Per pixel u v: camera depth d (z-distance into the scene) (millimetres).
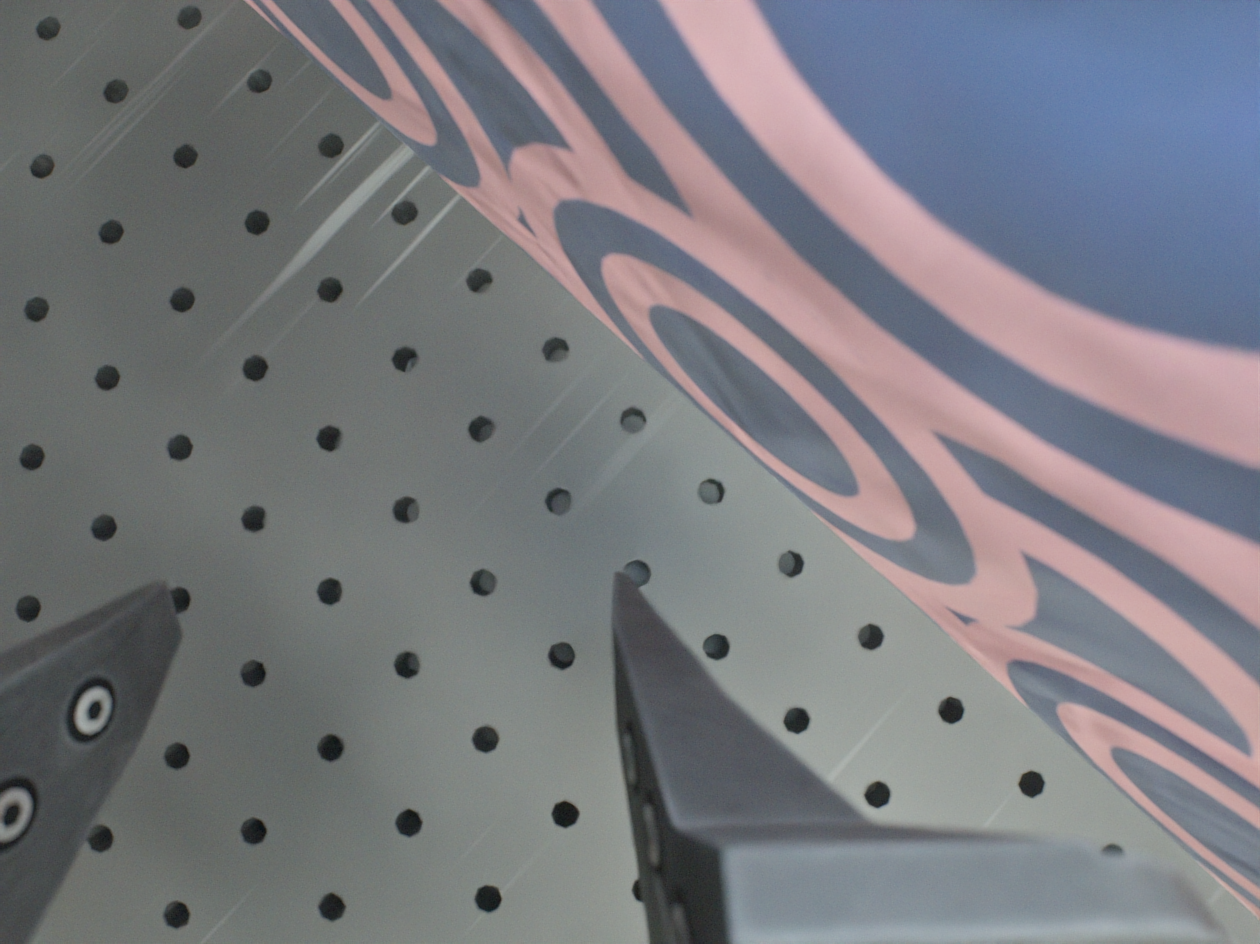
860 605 202
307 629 202
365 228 209
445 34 118
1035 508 98
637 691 91
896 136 61
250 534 203
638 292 156
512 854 198
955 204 63
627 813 198
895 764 199
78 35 213
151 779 199
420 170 210
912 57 53
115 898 197
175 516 204
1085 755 195
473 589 204
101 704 108
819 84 63
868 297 86
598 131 105
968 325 76
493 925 196
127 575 202
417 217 209
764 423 166
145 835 198
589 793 199
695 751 80
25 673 97
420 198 209
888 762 199
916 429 107
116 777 112
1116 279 56
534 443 205
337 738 211
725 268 111
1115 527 86
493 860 198
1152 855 198
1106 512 85
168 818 198
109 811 198
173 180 210
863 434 125
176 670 201
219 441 205
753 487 204
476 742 203
